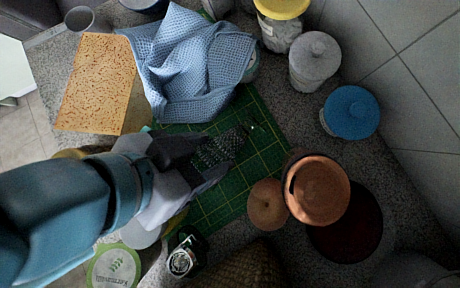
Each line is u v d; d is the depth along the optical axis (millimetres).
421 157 273
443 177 252
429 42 175
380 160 340
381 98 287
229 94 310
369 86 300
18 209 94
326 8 297
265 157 338
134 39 300
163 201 152
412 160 297
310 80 274
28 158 1219
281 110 358
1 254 81
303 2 258
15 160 1216
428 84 199
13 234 86
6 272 85
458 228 280
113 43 309
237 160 338
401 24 192
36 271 99
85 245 119
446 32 157
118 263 259
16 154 1223
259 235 319
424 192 313
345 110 262
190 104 337
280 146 342
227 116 352
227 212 322
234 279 230
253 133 346
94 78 299
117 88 296
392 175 336
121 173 135
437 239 317
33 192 101
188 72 345
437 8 154
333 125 256
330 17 299
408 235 318
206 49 327
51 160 122
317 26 353
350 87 266
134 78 300
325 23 322
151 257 285
